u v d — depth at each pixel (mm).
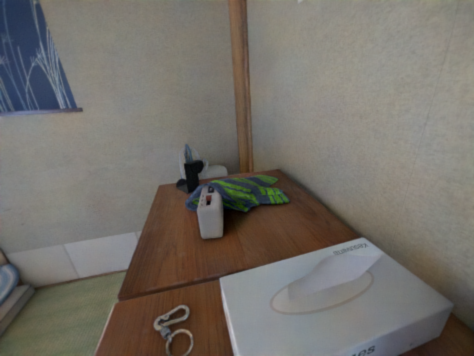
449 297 271
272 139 837
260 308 220
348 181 429
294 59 575
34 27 850
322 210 488
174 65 1000
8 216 1088
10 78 891
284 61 636
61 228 1168
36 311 1130
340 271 236
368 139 363
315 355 179
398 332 198
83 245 1232
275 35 673
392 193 331
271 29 697
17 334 1020
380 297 224
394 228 336
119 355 234
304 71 534
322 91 472
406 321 200
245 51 995
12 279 1168
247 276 260
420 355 218
